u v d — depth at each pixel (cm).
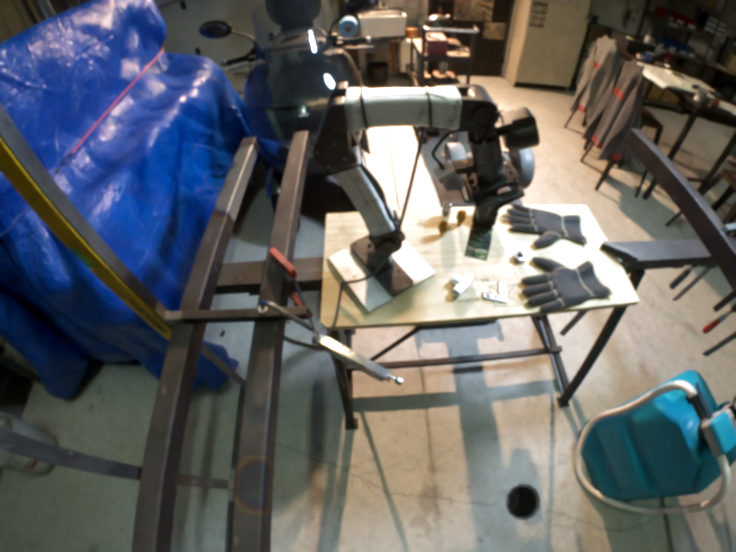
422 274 81.0
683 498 102.7
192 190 158.7
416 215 95.0
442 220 91.0
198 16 290.0
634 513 105.1
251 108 146.5
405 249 86.1
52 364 120.3
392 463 133.1
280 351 71.4
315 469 132.8
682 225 208.1
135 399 152.8
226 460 135.2
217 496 125.1
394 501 123.2
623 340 157.5
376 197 62.7
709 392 86.3
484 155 53.1
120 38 119.0
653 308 167.3
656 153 103.5
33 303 105.9
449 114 46.8
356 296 78.5
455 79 258.2
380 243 72.2
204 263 83.3
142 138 119.4
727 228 75.3
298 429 143.9
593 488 113.6
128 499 121.1
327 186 246.7
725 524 87.5
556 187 236.3
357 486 127.8
